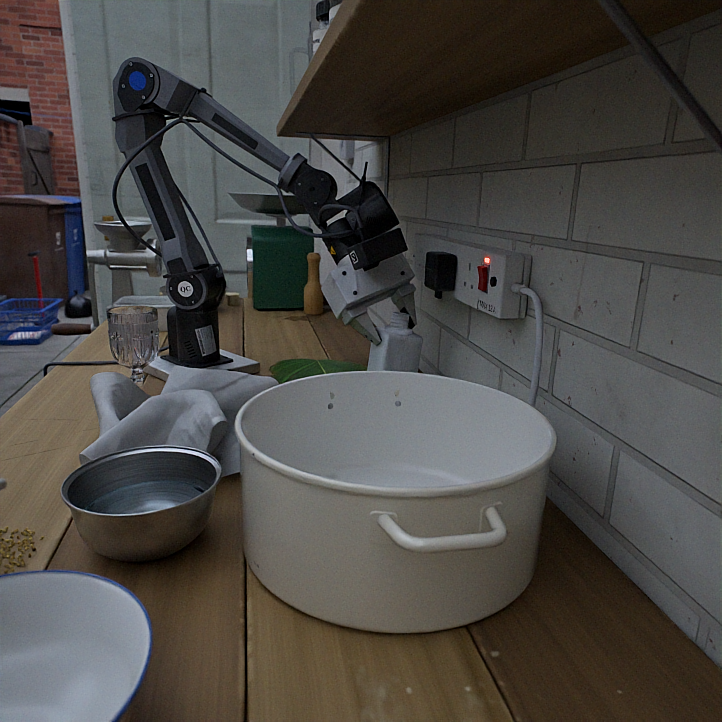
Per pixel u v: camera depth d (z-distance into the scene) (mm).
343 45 476
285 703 342
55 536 497
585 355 523
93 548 445
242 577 451
